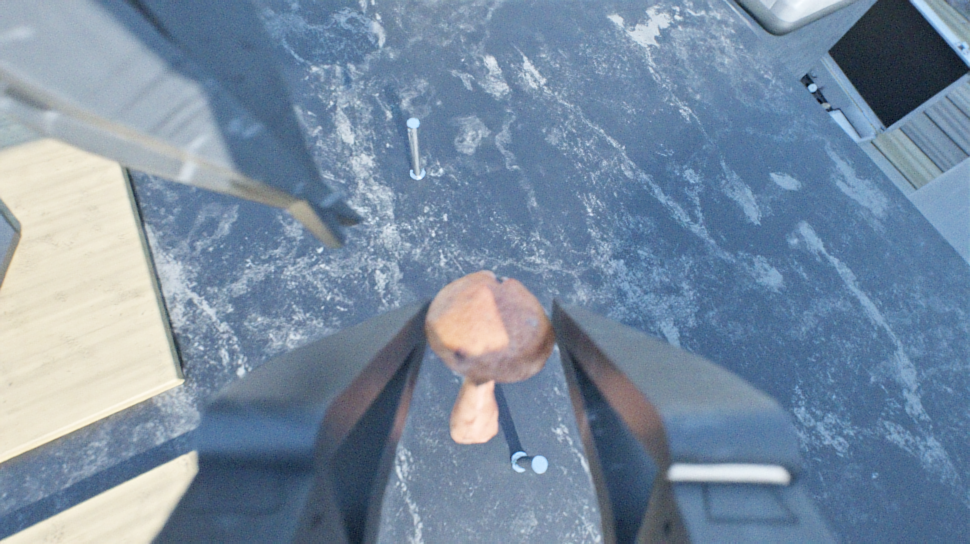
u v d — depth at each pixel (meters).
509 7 0.640
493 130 0.557
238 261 0.467
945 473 0.445
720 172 0.561
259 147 0.090
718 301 0.495
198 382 0.420
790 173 0.570
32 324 0.413
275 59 0.088
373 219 0.498
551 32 0.628
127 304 0.427
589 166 0.548
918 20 1.300
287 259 0.472
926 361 0.488
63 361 0.404
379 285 0.470
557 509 0.405
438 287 0.474
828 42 1.018
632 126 0.577
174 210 0.482
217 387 0.420
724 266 0.512
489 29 0.621
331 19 0.603
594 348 0.102
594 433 0.108
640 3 0.666
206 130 0.082
